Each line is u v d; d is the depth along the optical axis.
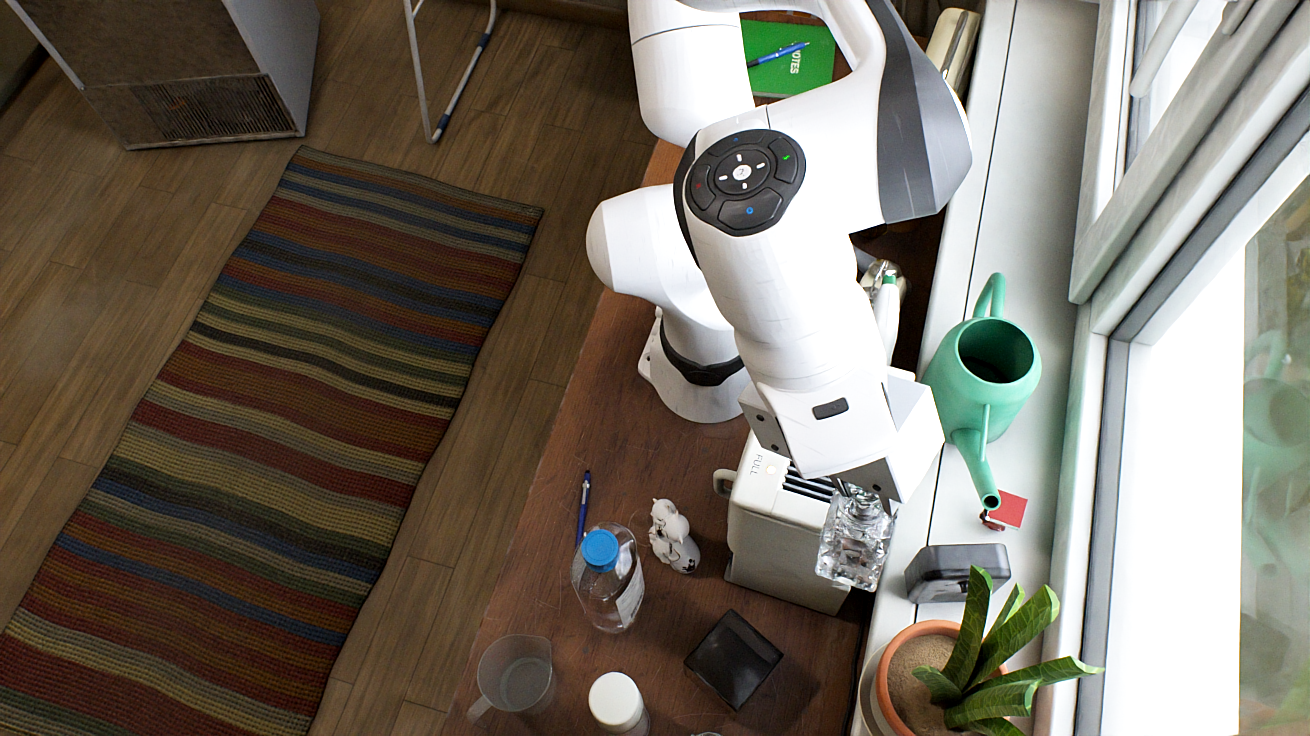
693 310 1.018
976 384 0.945
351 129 2.623
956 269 1.160
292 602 2.018
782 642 1.119
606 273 0.954
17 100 2.715
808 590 1.065
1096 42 1.253
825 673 1.102
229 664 1.965
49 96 2.718
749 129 0.546
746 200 0.515
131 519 2.115
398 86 2.690
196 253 2.449
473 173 2.539
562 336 2.301
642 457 1.231
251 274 2.403
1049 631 0.935
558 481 1.220
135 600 2.033
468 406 2.223
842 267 0.548
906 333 1.302
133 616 2.017
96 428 2.229
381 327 2.323
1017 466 1.042
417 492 2.129
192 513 2.119
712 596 1.146
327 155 2.572
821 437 0.581
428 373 2.257
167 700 1.935
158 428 2.213
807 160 0.521
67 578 2.056
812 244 0.523
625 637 1.128
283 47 2.491
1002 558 0.893
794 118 0.595
